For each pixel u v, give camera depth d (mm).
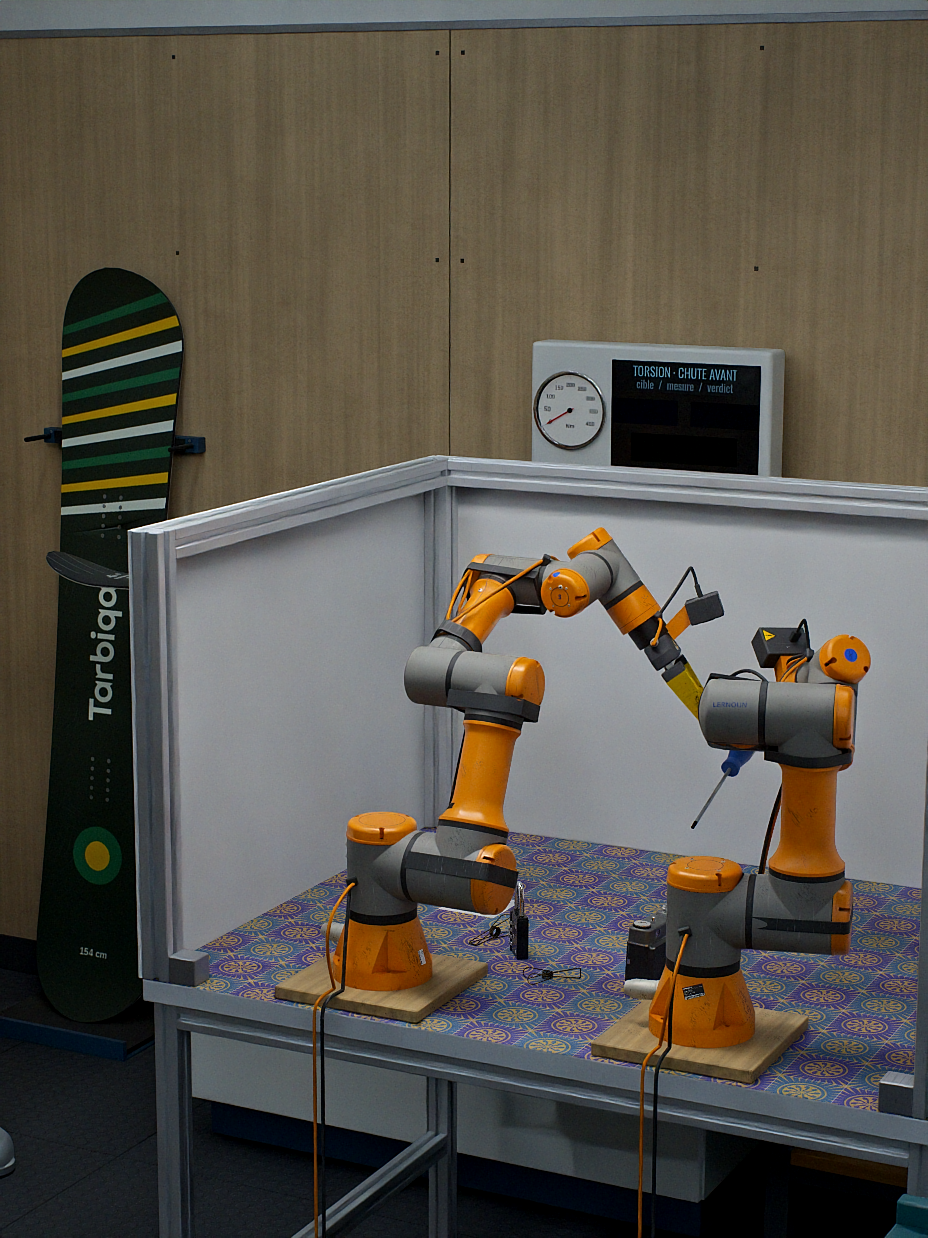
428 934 3358
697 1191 3969
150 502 4928
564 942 3326
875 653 3537
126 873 5006
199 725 3250
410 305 4648
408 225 4620
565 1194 4154
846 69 4185
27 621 5197
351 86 4624
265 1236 4080
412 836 3072
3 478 5160
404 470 3628
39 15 4917
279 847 3471
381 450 4731
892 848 3578
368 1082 4226
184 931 3262
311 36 4644
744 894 2879
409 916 3103
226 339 4848
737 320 4354
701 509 3618
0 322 5093
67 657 5038
